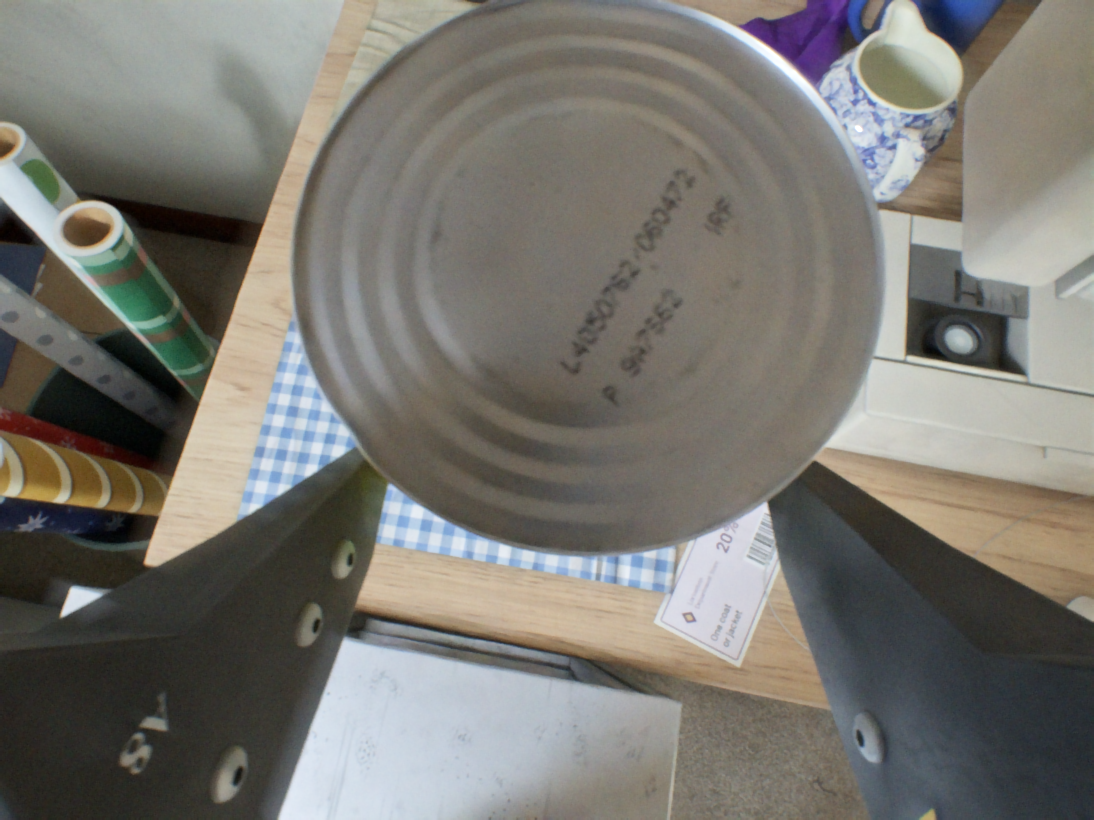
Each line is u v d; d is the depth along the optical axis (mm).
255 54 891
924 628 79
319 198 92
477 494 86
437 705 425
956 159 565
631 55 95
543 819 406
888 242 436
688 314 89
